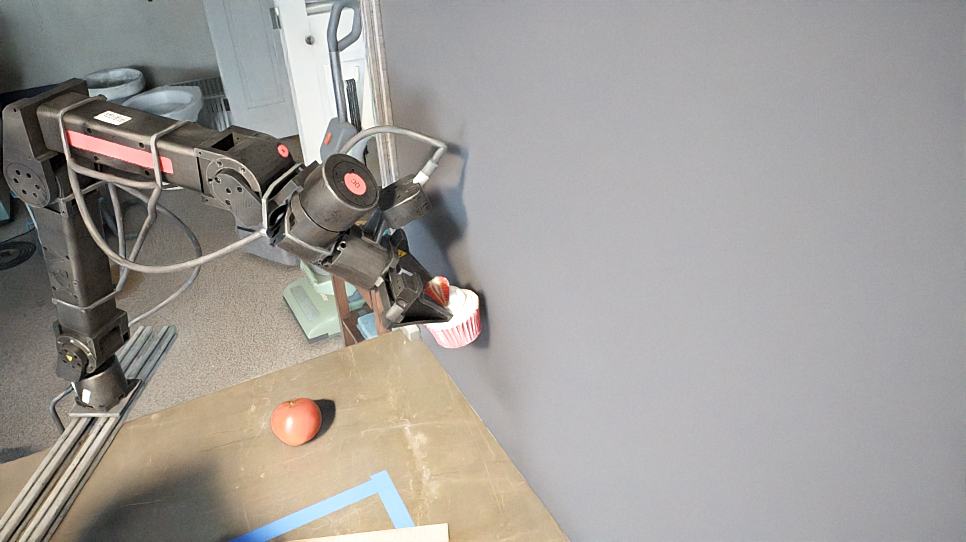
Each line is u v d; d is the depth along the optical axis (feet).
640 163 1.629
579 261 2.005
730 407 1.591
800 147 1.222
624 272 1.817
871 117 1.091
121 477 3.013
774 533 1.582
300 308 8.465
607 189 1.778
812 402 1.367
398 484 2.919
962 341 1.065
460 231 2.764
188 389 7.718
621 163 1.695
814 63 1.152
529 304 2.387
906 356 1.156
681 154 1.496
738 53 1.285
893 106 1.055
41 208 2.607
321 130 8.486
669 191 1.566
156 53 13.295
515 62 2.009
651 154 1.585
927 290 1.091
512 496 2.847
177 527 2.793
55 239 2.677
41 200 2.498
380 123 3.091
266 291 9.209
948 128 0.994
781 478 1.508
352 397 3.355
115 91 12.106
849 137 1.134
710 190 1.449
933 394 1.133
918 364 1.141
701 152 1.441
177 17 13.189
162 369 8.011
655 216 1.636
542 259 2.206
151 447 3.146
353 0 7.087
